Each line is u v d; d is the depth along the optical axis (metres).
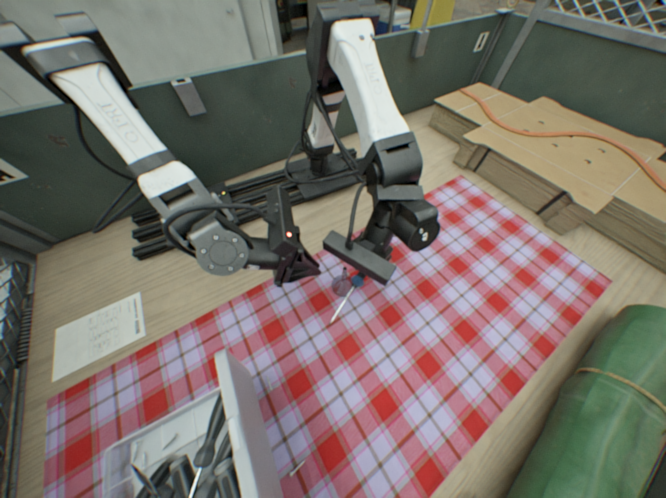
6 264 0.538
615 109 0.810
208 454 0.323
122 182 0.596
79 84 0.237
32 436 0.392
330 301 0.537
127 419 0.407
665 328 0.414
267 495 0.219
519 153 0.705
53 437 0.391
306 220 0.676
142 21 1.113
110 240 0.623
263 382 0.443
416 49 0.786
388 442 0.396
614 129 0.796
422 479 0.371
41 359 0.458
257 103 0.642
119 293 0.539
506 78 1.030
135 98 0.493
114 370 0.449
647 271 0.600
